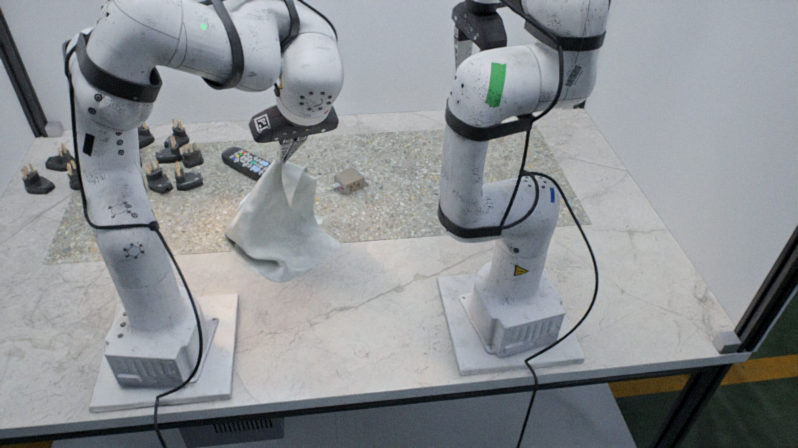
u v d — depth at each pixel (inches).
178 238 46.16
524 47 27.38
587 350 39.05
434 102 60.48
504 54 26.85
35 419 34.58
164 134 56.92
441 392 37.44
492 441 55.23
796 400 69.54
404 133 57.73
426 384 36.91
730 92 39.54
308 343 39.05
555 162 54.64
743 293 39.71
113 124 26.35
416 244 46.24
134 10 24.30
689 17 43.28
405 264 44.60
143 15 24.44
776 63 35.32
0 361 37.49
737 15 38.30
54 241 45.65
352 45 55.39
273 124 34.12
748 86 37.81
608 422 56.88
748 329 37.73
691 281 43.85
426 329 40.09
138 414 34.98
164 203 49.26
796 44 33.71
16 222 47.24
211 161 53.74
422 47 56.41
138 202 31.52
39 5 49.46
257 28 27.95
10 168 51.23
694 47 42.98
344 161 54.12
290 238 45.63
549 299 37.55
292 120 32.91
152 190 50.37
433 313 41.14
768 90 36.13
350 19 53.75
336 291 42.47
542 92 27.16
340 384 36.79
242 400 35.82
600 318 41.08
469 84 26.69
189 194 50.19
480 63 26.60
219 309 40.27
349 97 58.87
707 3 41.16
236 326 39.58
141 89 25.82
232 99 57.38
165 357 33.74
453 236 32.65
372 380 37.05
